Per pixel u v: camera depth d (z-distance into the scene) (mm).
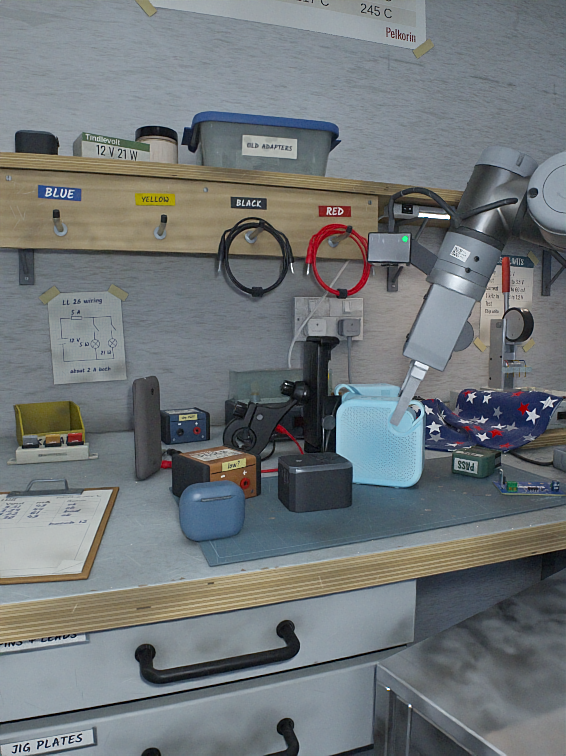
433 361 552
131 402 966
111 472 672
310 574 418
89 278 924
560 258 549
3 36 844
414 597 491
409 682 406
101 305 932
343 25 1024
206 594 393
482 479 630
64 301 913
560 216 391
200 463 534
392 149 1081
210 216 768
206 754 440
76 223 713
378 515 514
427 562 452
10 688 385
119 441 852
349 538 459
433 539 460
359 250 846
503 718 363
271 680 460
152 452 649
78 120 893
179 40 932
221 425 989
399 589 485
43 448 716
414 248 566
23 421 859
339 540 455
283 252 774
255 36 973
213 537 452
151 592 379
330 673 471
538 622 486
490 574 1264
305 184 802
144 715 420
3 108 855
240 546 443
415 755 412
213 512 448
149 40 916
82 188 711
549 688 393
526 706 374
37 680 391
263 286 1023
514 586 1292
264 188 789
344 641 472
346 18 1024
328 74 1024
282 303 1038
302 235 814
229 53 962
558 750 331
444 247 557
